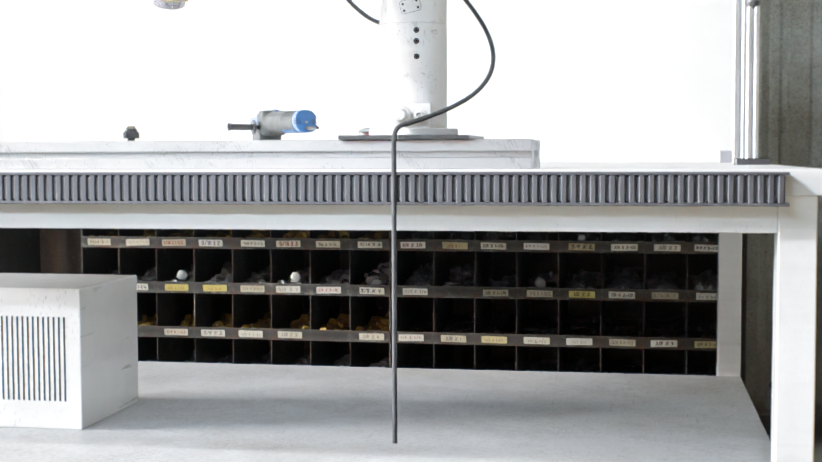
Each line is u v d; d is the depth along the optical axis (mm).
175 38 3138
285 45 3094
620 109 2973
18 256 3557
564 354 3365
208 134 3139
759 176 1664
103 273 3510
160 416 2476
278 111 2801
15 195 1835
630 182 1692
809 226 1696
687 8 2935
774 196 1664
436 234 3243
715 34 2928
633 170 1720
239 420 2437
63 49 3188
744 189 1671
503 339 3187
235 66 3118
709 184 1675
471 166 1767
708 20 2929
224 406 2573
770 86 3377
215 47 3123
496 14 3007
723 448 2193
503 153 1766
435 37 1810
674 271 3323
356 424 2399
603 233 3232
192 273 3435
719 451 2171
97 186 1817
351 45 3068
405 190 1742
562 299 3158
